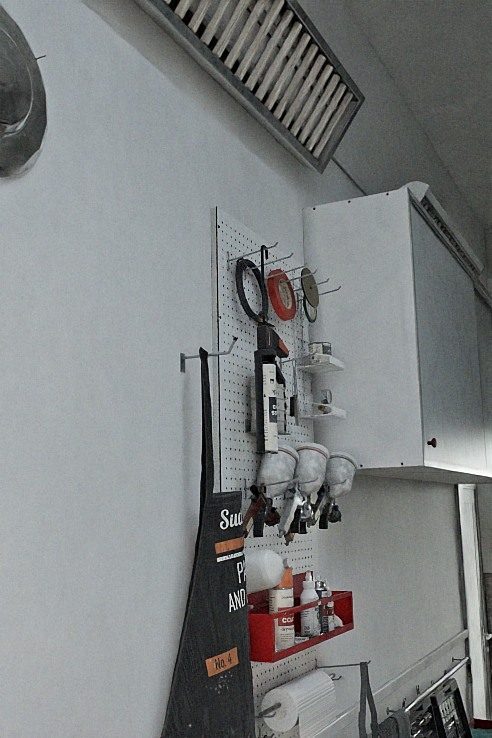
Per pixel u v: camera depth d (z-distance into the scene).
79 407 1.542
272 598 2.025
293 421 2.429
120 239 1.724
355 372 2.555
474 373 3.355
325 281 2.402
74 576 1.481
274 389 1.987
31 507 1.396
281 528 2.025
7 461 1.354
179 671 1.673
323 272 2.656
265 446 1.953
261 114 2.302
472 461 3.134
